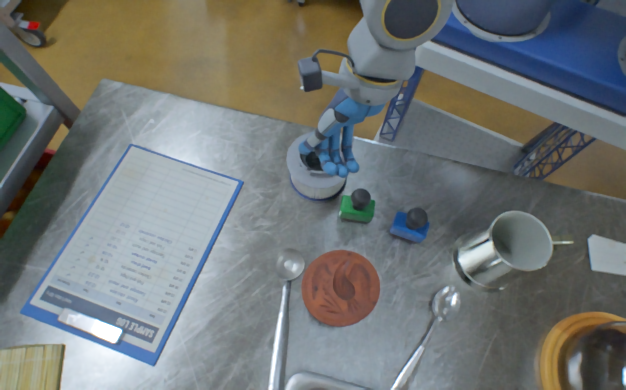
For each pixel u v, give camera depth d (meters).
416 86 1.238
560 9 0.611
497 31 0.575
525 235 0.580
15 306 0.579
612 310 0.609
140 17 1.976
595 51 0.576
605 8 0.672
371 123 1.759
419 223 0.569
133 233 0.627
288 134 0.721
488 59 0.609
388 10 0.300
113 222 0.633
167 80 1.817
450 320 0.593
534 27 0.578
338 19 2.021
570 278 0.628
